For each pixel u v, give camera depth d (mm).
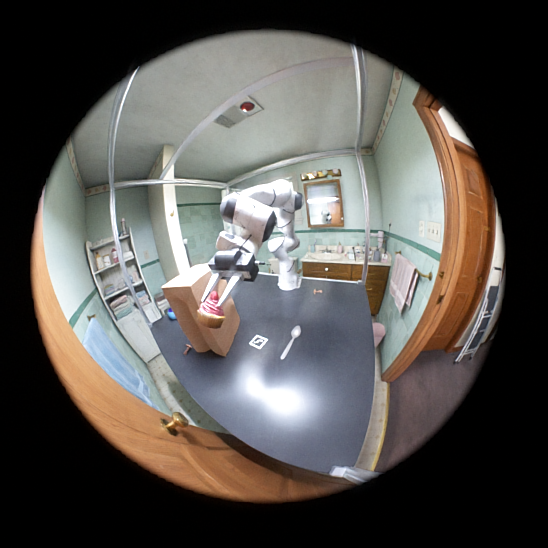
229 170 1851
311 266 1642
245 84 300
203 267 526
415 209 513
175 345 502
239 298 933
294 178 1731
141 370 686
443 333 416
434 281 350
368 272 1266
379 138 649
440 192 210
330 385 286
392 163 641
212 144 1006
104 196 618
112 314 720
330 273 1527
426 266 441
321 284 961
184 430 130
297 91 379
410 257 659
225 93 354
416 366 501
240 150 1283
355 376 285
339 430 131
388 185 895
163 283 1540
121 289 857
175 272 1183
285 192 484
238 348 506
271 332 585
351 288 823
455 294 333
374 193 1243
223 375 372
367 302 639
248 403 267
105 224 729
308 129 898
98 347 210
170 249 1073
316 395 266
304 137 1067
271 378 357
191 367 392
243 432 168
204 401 258
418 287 521
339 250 1704
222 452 122
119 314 795
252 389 318
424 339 357
